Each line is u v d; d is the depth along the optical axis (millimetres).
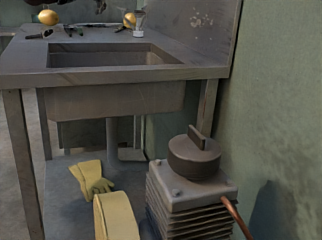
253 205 658
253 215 661
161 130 1248
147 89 657
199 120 753
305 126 493
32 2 927
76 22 1368
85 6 1352
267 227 617
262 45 578
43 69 563
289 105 524
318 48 454
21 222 1301
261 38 579
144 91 656
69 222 1031
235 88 683
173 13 954
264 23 567
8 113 567
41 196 1465
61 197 1148
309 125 485
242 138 674
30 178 643
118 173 1316
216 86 707
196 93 885
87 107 627
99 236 514
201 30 780
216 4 695
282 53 528
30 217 687
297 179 522
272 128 573
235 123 696
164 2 1023
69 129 1588
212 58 738
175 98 692
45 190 1181
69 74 561
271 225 603
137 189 1221
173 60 744
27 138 609
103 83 592
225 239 491
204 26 762
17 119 578
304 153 501
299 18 484
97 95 623
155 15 1128
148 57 927
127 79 606
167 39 979
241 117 670
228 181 452
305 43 477
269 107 575
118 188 1219
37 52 692
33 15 2747
